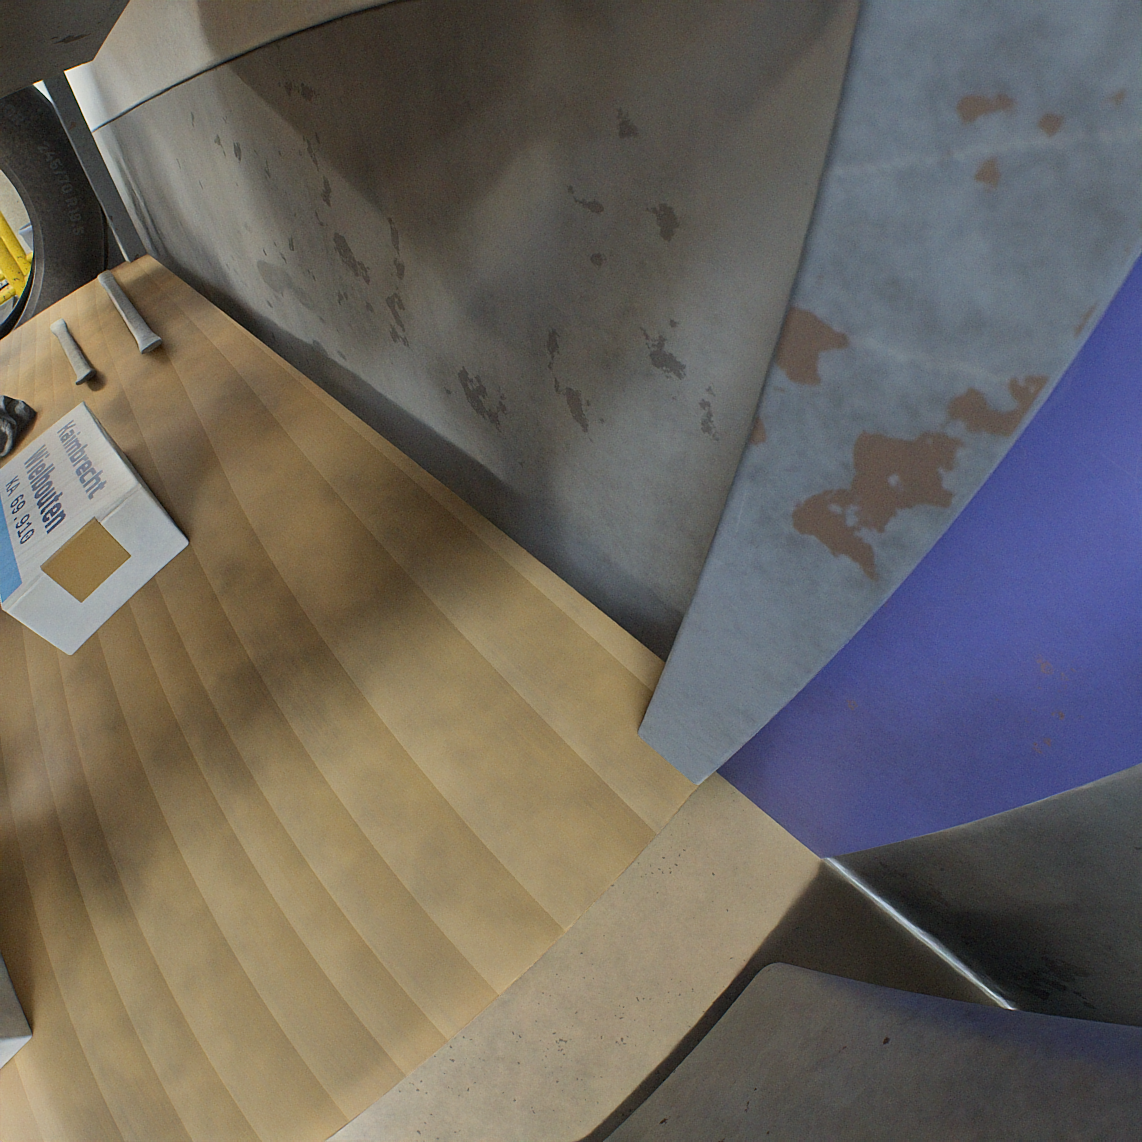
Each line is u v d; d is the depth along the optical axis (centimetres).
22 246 144.9
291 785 23.3
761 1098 16.9
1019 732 15.5
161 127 40.8
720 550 11.7
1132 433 8.0
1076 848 15.7
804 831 35.2
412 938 19.5
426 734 24.7
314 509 33.1
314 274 37.3
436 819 22.4
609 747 24.1
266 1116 14.7
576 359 22.9
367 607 28.8
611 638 27.3
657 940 33.8
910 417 6.4
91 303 64.7
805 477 8.6
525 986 32.3
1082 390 8.6
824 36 7.7
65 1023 15.6
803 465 8.5
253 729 24.8
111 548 26.9
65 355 53.9
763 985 26.9
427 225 23.5
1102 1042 6.7
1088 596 11.0
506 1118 26.8
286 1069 16.0
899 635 18.2
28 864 19.9
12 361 57.2
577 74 12.6
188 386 43.8
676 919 34.6
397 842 21.9
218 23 21.0
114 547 27.0
